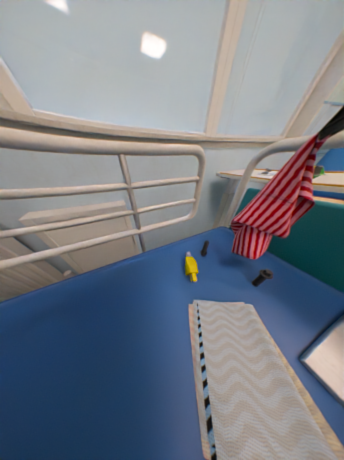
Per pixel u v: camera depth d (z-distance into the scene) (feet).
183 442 0.508
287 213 0.645
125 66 1.609
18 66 1.356
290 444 0.498
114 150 0.766
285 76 2.709
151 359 0.664
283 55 2.467
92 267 2.443
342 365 0.656
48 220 1.596
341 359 0.672
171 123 2.154
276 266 1.198
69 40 1.392
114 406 0.563
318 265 1.152
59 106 1.547
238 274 1.108
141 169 1.971
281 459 0.481
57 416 0.558
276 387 0.578
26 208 1.627
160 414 0.546
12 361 0.688
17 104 1.402
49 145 0.642
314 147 0.571
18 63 1.350
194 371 0.628
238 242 0.920
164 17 1.587
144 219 2.610
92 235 2.023
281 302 0.913
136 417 0.543
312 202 0.628
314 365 0.644
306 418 0.520
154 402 0.566
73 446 0.514
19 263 0.914
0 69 1.296
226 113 2.522
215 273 1.114
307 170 0.585
